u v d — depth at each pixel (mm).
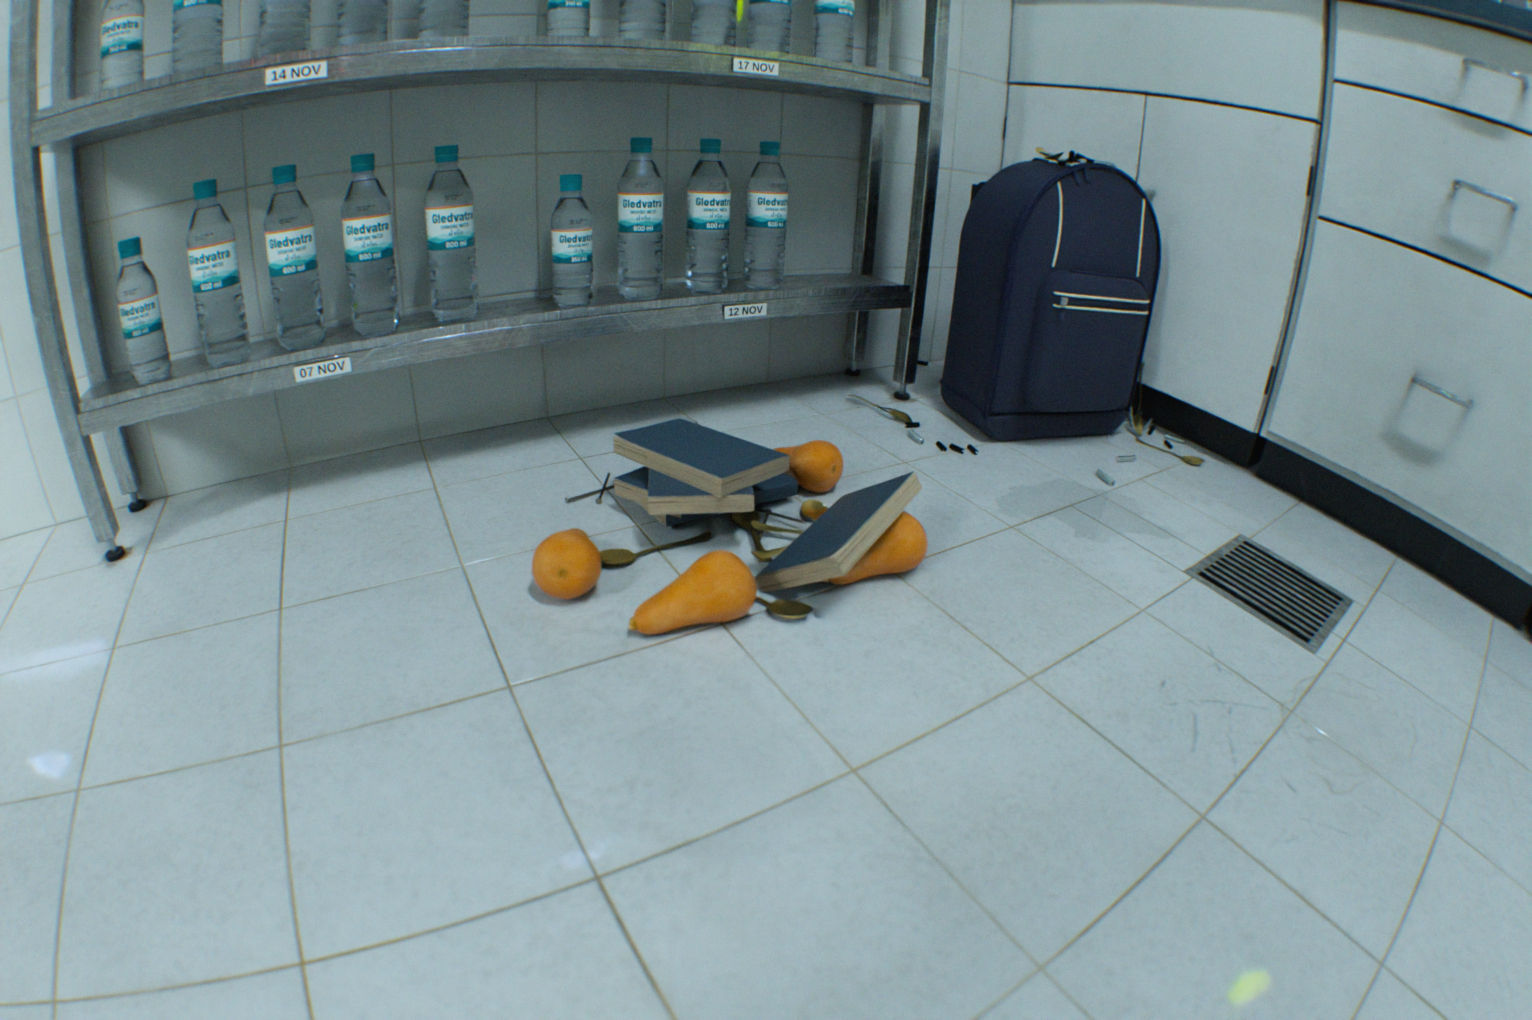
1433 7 480
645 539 799
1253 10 758
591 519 833
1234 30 804
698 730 546
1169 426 1207
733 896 413
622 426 1089
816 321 1294
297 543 751
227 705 512
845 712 569
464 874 410
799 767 515
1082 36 1064
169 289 729
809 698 583
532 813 462
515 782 486
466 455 980
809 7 999
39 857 323
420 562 734
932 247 1354
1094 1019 319
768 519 850
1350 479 863
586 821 460
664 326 958
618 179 997
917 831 461
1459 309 627
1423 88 564
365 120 777
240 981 303
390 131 802
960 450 1047
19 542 690
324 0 668
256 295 802
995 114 1281
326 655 587
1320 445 890
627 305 917
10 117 406
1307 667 599
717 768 512
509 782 485
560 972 356
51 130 448
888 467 994
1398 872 357
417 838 430
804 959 373
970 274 1055
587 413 1134
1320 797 445
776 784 500
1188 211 1006
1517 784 391
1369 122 666
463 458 971
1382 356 762
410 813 448
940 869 431
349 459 958
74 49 499
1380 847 384
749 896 414
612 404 1163
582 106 917
